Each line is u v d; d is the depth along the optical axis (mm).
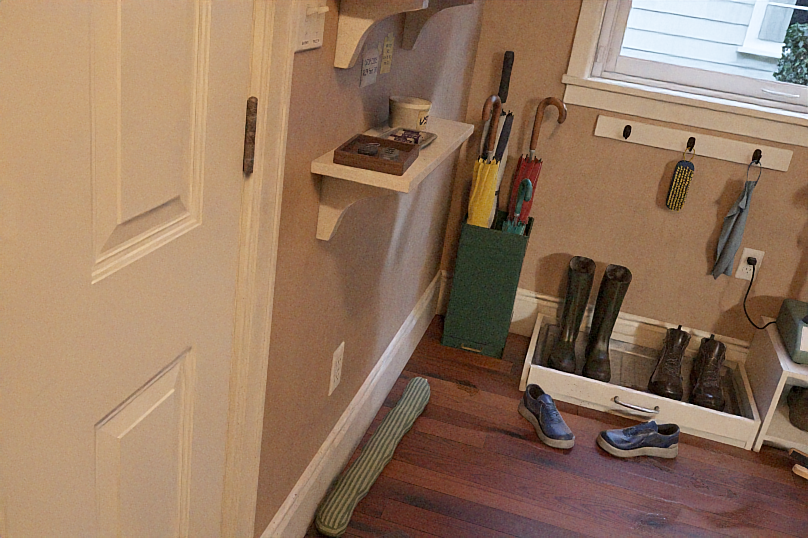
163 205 901
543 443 2331
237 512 1339
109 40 738
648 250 2783
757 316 2757
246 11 980
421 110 1639
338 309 1725
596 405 2552
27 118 646
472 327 2776
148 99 815
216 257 1059
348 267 1726
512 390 2599
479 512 1995
